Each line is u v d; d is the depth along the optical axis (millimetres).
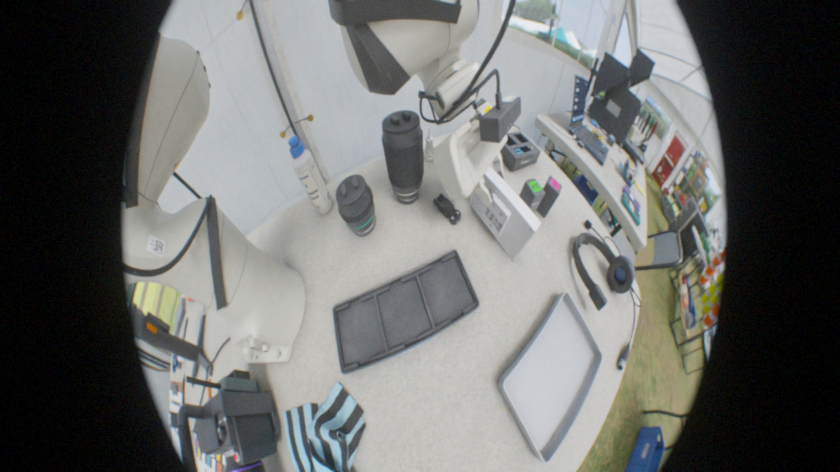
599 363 142
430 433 157
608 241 283
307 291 261
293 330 210
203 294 69
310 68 278
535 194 272
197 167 169
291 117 313
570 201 360
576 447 95
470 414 167
